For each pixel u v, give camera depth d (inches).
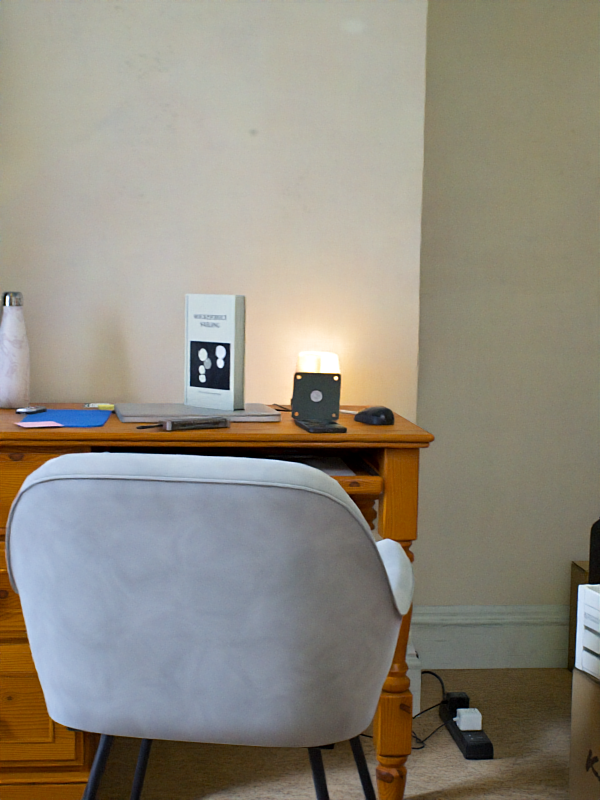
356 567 62.72
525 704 121.34
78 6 109.52
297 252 113.24
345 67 112.22
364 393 114.95
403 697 94.80
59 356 111.98
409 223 114.00
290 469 60.63
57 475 62.03
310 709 64.73
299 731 65.06
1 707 91.25
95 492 61.88
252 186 112.34
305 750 108.24
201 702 64.98
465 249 129.44
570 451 132.40
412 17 112.42
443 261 129.33
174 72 110.81
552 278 130.60
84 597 64.16
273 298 113.39
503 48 128.03
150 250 111.95
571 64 128.85
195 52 110.83
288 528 61.22
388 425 97.61
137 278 112.05
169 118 111.11
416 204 113.91
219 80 111.25
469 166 128.74
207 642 63.69
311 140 112.49
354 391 114.85
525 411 131.55
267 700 64.49
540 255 130.27
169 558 62.48
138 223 111.64
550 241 130.24
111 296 111.96
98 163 110.85
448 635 131.95
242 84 111.47
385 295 114.36
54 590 64.76
